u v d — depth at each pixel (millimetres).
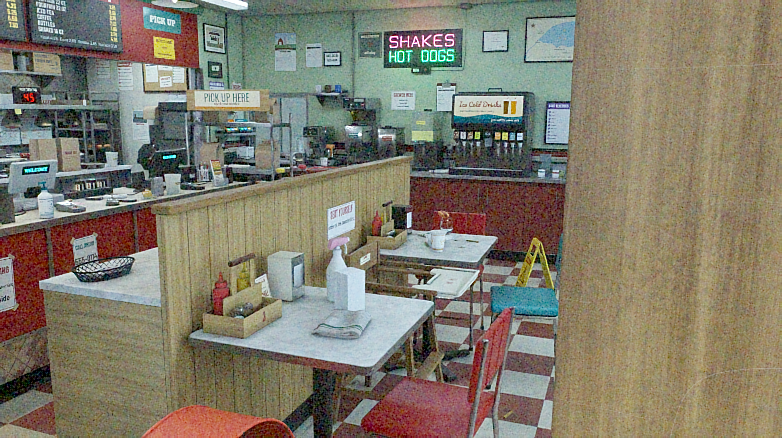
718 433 441
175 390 2075
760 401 428
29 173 3592
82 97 8617
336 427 2939
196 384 2181
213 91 5184
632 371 456
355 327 2091
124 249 3896
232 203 2311
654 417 455
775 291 413
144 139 8499
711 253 424
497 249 6225
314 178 2872
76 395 2239
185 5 4726
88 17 5428
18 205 3529
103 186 4328
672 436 453
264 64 7649
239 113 7755
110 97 8595
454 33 6746
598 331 460
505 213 6134
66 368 2235
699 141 415
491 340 1920
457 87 6836
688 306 434
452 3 6573
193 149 7259
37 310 3330
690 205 423
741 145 407
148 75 8282
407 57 6978
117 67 8467
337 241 2442
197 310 2157
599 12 424
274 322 2222
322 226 3043
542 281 5511
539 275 5713
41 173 3668
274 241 2619
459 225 4187
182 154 7328
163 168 4680
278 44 7533
